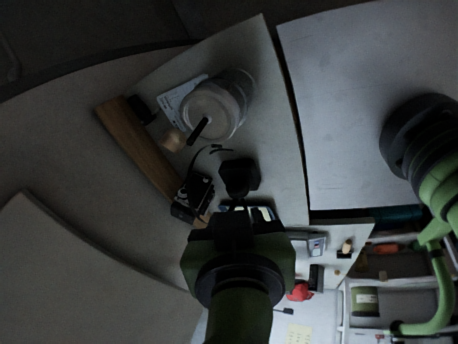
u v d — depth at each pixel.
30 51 0.254
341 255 0.545
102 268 0.198
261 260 0.101
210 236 0.146
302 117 0.288
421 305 0.632
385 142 0.231
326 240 0.543
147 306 0.244
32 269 0.118
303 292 0.987
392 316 0.703
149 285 0.262
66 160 0.273
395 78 0.180
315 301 1.091
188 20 0.852
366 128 0.253
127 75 0.415
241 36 0.220
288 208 0.476
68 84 0.275
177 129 0.390
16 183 0.185
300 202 0.440
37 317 0.101
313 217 0.579
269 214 0.524
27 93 0.202
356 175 0.326
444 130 0.132
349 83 0.217
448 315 0.101
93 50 0.419
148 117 0.358
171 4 0.773
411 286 0.683
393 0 0.116
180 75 0.298
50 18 0.279
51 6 0.270
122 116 0.373
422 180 0.154
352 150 0.292
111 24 0.466
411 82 0.171
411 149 0.178
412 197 0.300
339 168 0.332
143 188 0.441
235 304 0.077
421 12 0.106
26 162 0.204
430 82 0.156
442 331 0.320
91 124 0.326
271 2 0.672
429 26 0.112
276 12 0.702
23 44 0.234
